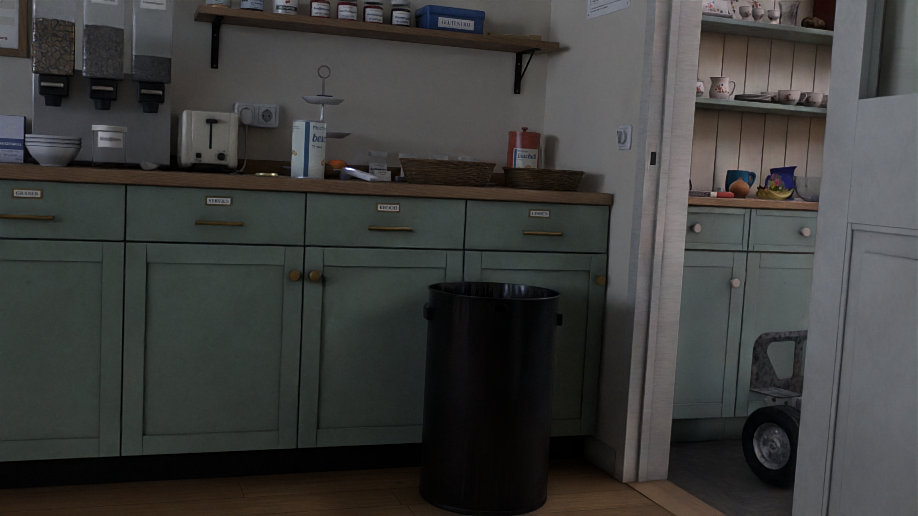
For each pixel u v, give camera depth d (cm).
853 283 195.2
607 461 309.4
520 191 298.2
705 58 380.8
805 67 396.7
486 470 262.7
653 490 293.4
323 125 283.5
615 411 306.5
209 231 270.1
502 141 358.4
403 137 345.8
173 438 272.2
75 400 263.1
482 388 260.8
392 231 287.6
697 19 291.8
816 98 378.0
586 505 277.8
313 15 318.5
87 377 263.5
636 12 298.8
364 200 283.8
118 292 263.2
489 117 355.8
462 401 262.6
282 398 281.3
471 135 354.2
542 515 267.7
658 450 303.3
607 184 314.5
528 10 356.4
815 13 392.3
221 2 306.8
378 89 341.0
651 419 301.2
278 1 313.3
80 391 263.2
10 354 256.5
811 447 206.7
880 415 184.4
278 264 276.8
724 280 344.9
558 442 321.3
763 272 350.1
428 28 327.0
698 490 296.9
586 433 315.8
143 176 261.4
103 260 261.1
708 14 356.1
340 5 320.6
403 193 285.9
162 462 279.3
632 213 298.7
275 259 276.4
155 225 265.2
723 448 346.3
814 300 207.4
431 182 294.8
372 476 293.9
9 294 254.8
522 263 301.9
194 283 270.2
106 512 252.7
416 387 295.3
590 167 326.2
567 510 272.8
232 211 271.6
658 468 304.0
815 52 397.6
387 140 344.0
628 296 298.9
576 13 338.7
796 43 394.1
